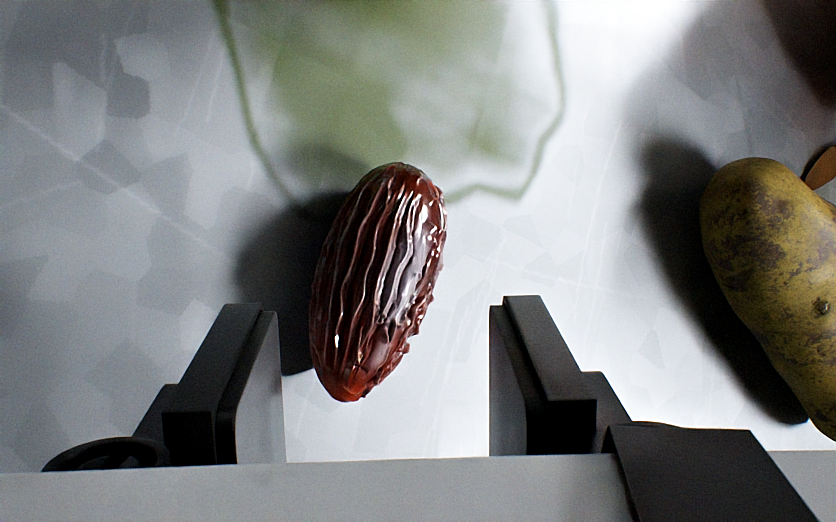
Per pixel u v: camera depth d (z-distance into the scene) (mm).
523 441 98
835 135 308
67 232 175
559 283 239
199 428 92
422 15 221
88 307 176
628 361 250
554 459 55
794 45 300
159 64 187
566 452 94
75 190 176
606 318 247
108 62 181
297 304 199
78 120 177
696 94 273
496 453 126
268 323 122
